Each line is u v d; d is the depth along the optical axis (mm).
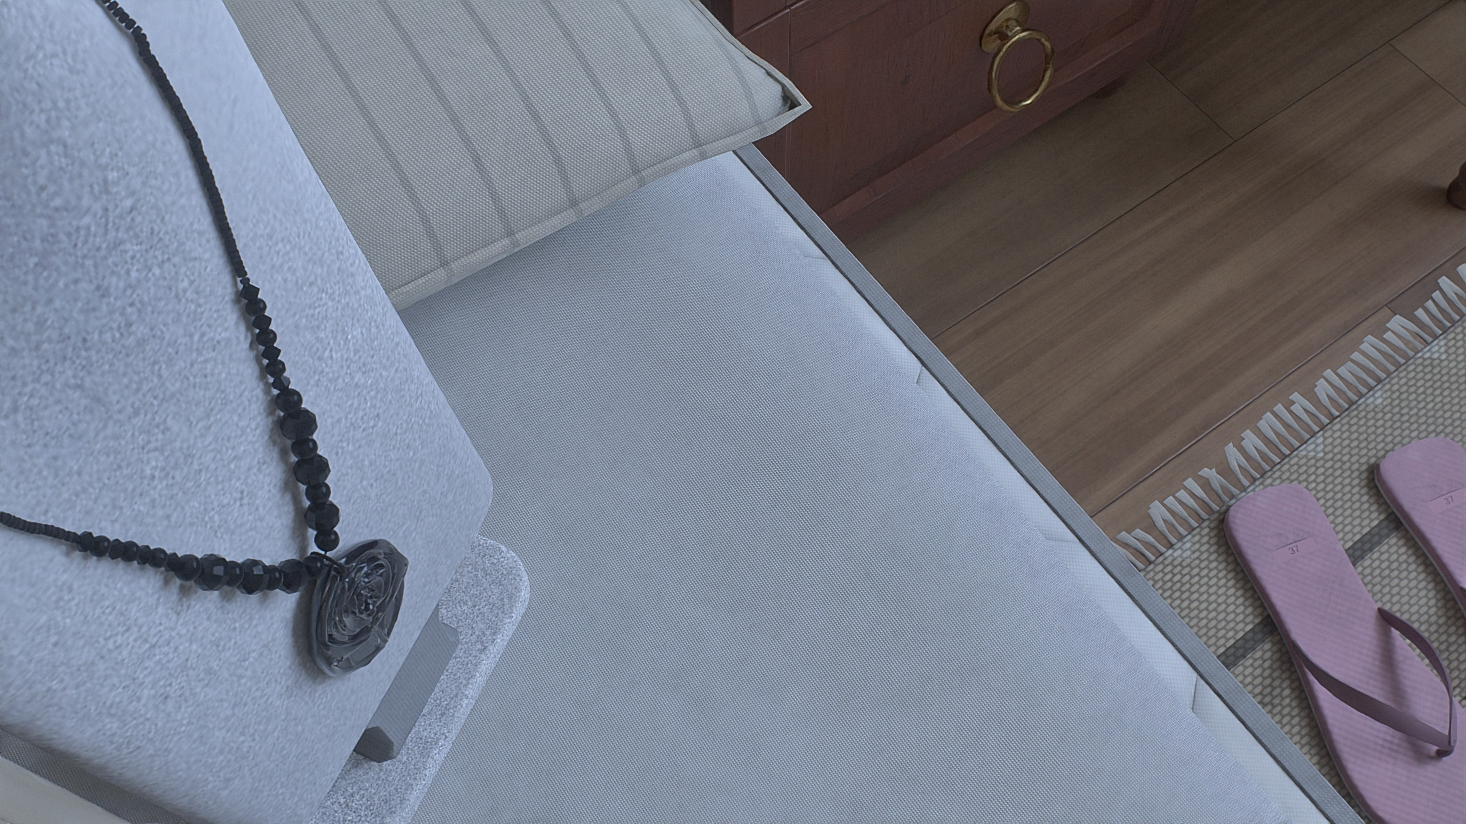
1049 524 491
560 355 518
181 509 304
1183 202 1203
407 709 436
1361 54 1275
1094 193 1209
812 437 496
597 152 479
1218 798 439
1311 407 1110
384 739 432
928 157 1059
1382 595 1035
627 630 471
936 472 490
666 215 539
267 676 352
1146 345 1140
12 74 238
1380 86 1258
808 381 506
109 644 297
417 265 470
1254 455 1093
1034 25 999
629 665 465
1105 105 1252
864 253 1184
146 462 290
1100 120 1244
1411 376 1117
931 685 457
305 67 457
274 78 454
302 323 324
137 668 308
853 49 886
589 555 483
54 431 266
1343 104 1249
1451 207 1197
